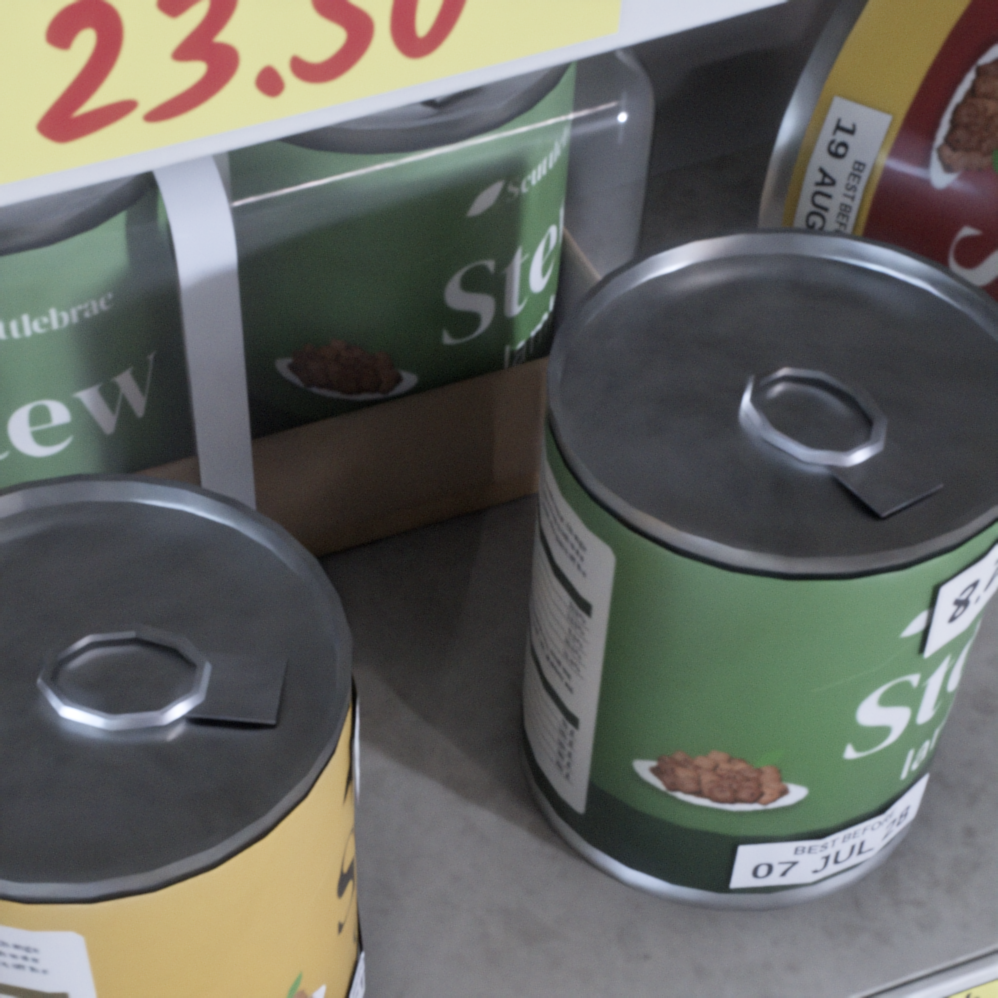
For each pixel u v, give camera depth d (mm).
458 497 405
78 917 256
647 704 316
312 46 159
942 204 392
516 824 363
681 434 304
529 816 364
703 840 336
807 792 325
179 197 331
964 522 285
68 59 152
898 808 342
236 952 274
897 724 318
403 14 160
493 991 341
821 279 324
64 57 152
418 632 392
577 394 310
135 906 256
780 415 305
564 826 358
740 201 474
